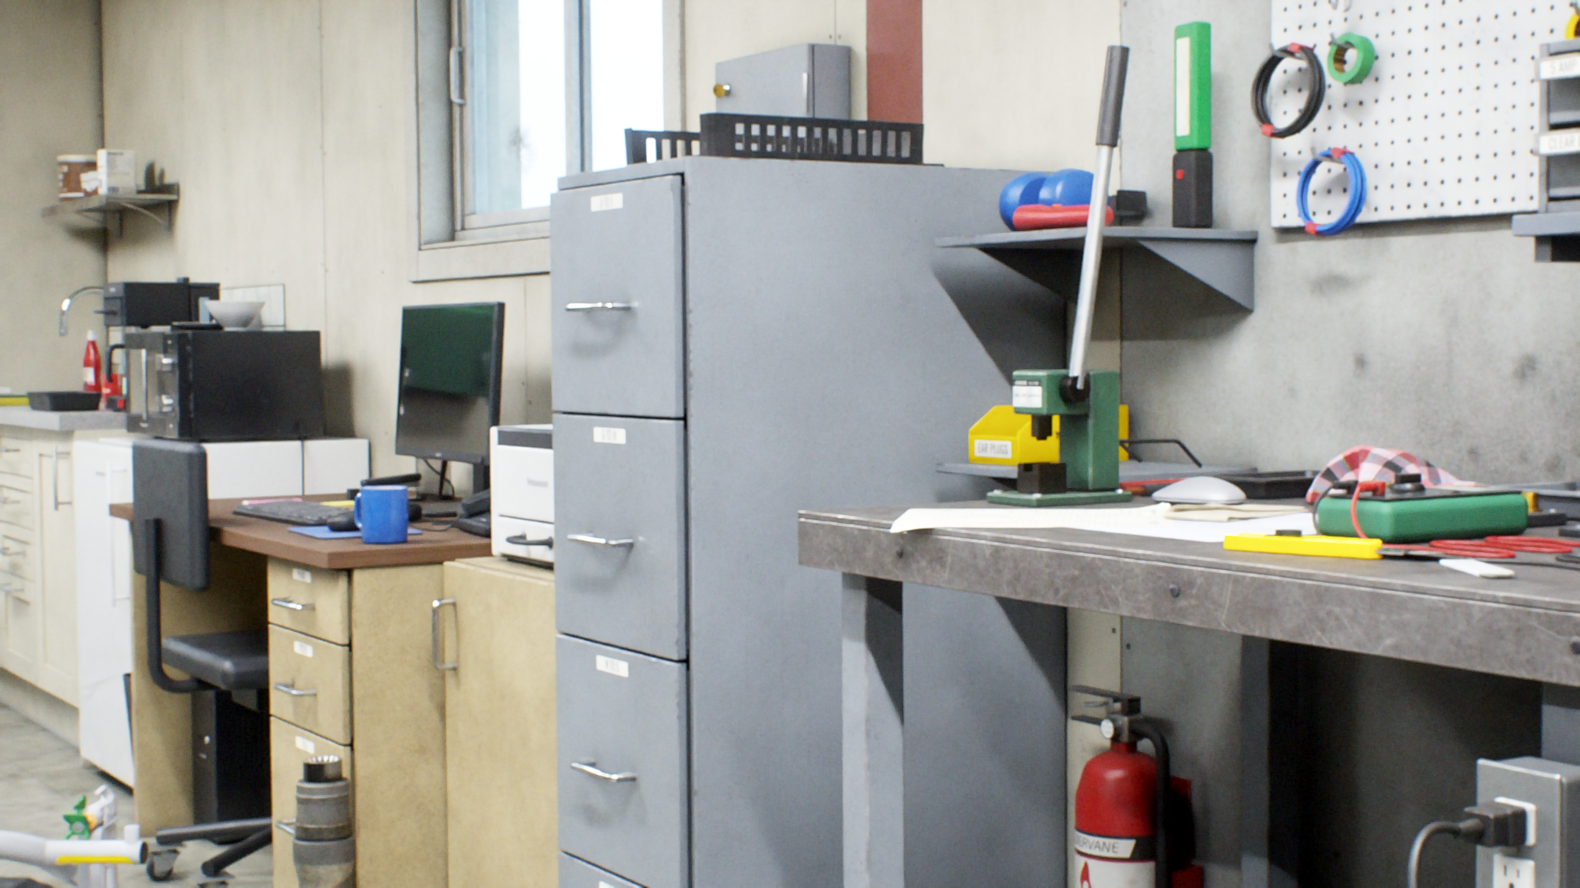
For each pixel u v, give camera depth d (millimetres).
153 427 5472
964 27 3344
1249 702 2749
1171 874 2916
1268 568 1820
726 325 2866
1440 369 2577
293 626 3978
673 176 2835
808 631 2949
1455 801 2579
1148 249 3005
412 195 5186
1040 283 3057
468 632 3687
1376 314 2658
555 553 3159
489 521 3980
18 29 7381
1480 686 2542
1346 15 2658
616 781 2956
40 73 7422
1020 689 3136
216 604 5015
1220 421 2895
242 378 5368
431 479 4983
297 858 3636
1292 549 1907
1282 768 2736
